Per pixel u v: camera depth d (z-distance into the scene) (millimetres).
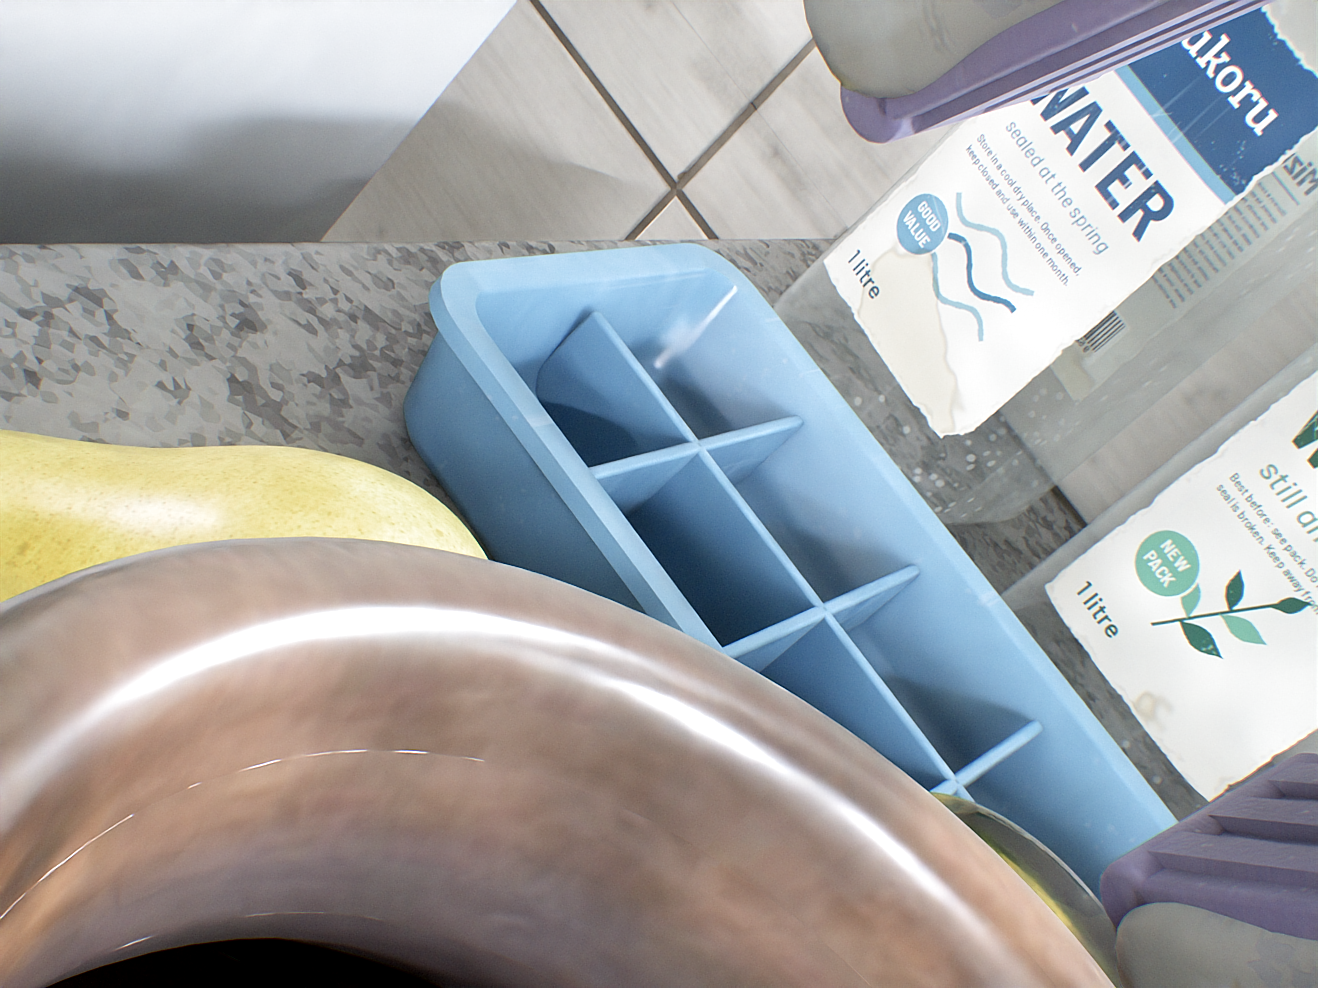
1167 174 451
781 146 628
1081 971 127
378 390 396
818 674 399
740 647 368
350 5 409
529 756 118
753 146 634
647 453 392
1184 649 453
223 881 111
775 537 452
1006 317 477
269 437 364
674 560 413
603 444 418
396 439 389
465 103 697
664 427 410
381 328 411
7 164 387
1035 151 472
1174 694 456
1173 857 94
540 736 118
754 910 127
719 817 124
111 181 413
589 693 117
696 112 644
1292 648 439
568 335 422
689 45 643
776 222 632
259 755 105
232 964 182
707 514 407
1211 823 97
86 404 337
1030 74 85
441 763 115
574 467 359
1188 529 450
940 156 492
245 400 366
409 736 113
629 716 119
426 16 429
